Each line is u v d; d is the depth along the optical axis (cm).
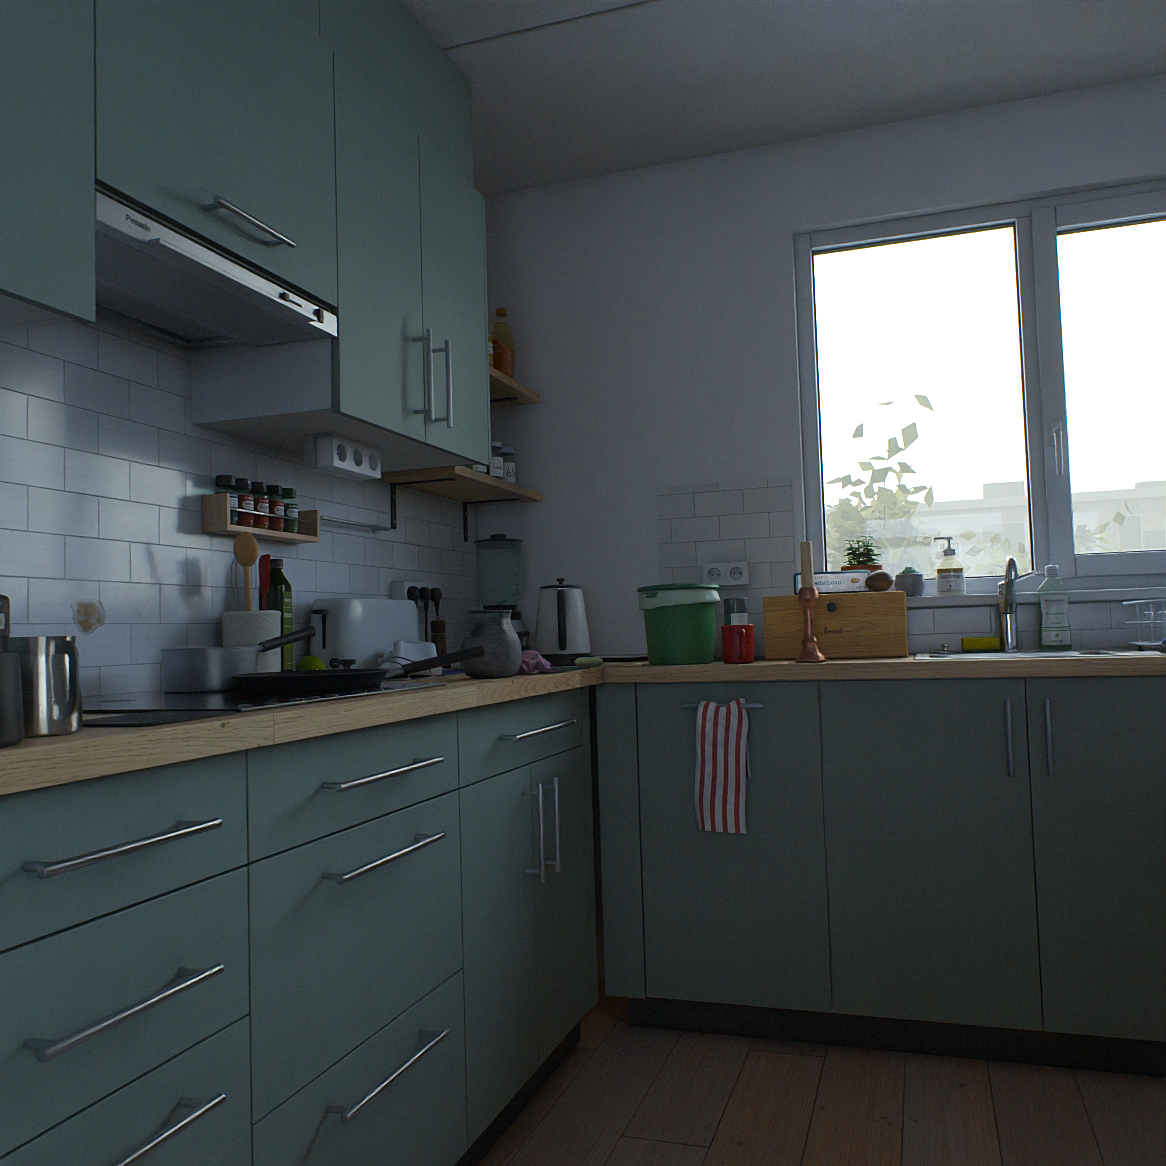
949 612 285.6
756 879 243.3
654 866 251.4
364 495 266.1
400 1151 156.6
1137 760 218.5
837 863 237.5
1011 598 263.4
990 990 226.0
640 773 253.4
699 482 311.0
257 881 126.6
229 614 201.0
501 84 269.9
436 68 247.2
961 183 290.1
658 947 250.2
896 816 233.7
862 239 302.8
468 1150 190.0
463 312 248.5
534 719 218.3
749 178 309.8
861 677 233.6
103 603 179.6
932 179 292.7
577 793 242.6
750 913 243.4
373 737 154.6
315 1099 136.1
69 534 173.1
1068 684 223.4
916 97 283.1
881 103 285.8
